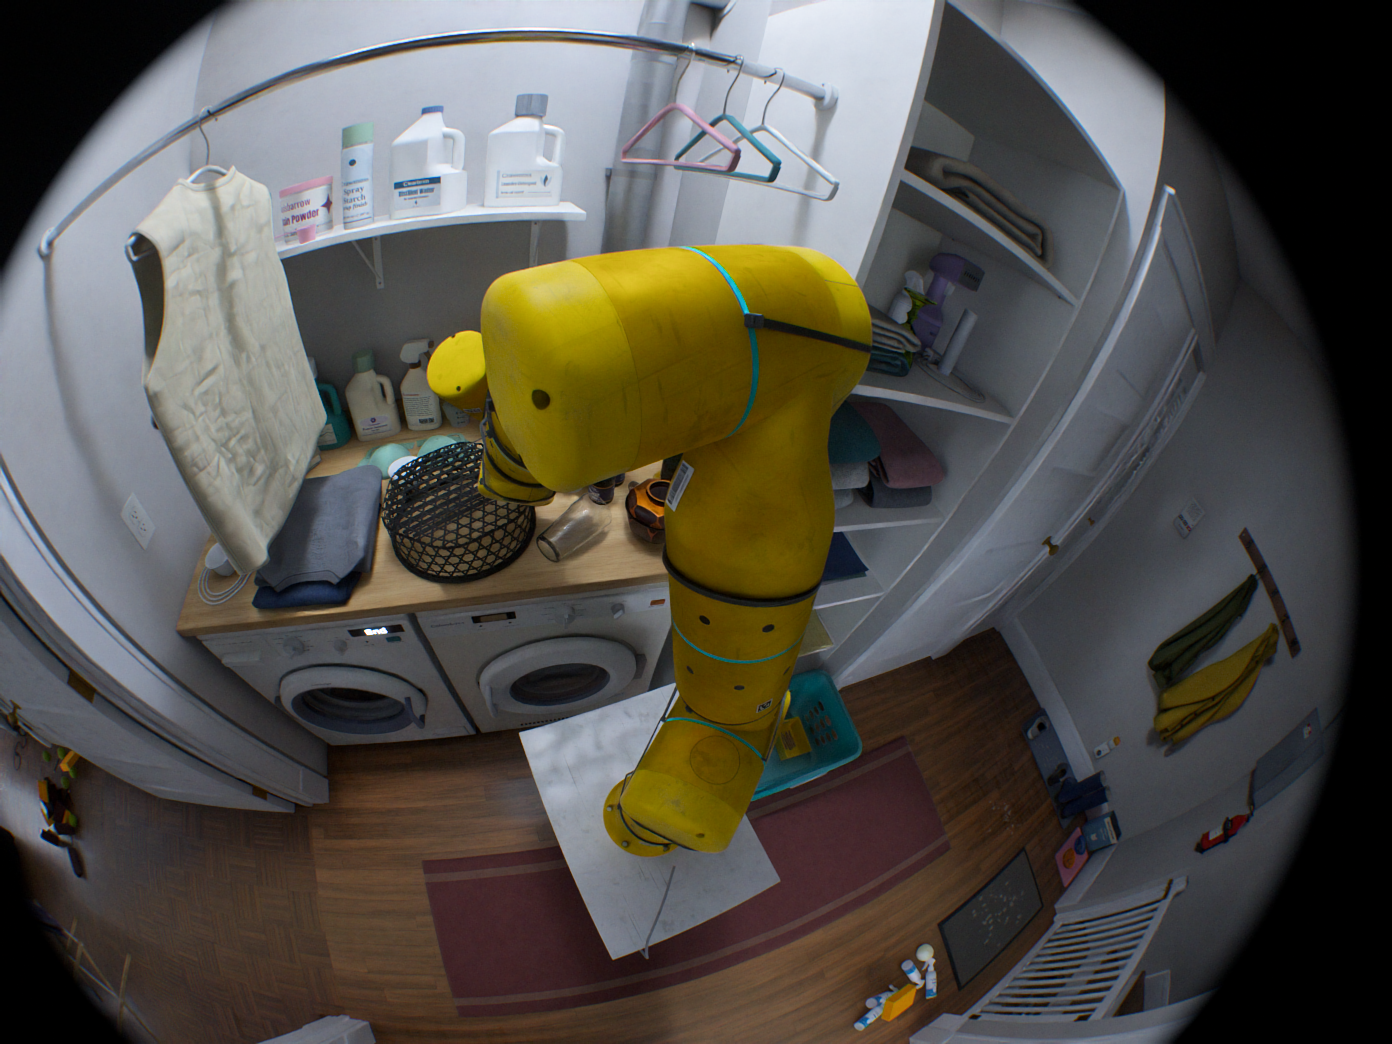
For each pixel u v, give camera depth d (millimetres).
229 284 322
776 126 459
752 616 254
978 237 476
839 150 374
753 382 167
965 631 1800
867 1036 807
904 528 1161
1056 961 742
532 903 1120
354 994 723
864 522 922
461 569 850
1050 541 1295
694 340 145
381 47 162
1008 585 1522
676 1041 836
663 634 1176
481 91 513
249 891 823
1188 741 838
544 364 128
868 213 383
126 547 446
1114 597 1413
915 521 975
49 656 224
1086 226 377
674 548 257
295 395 599
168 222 151
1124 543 1336
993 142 461
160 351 230
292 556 730
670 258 146
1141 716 1180
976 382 827
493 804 1321
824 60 294
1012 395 737
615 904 592
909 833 1392
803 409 194
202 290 269
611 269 136
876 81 253
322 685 870
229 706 767
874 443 804
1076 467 901
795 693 1632
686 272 144
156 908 516
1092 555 1543
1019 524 1065
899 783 1539
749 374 163
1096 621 1528
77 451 271
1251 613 544
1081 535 1497
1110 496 1252
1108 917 716
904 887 1241
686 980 997
